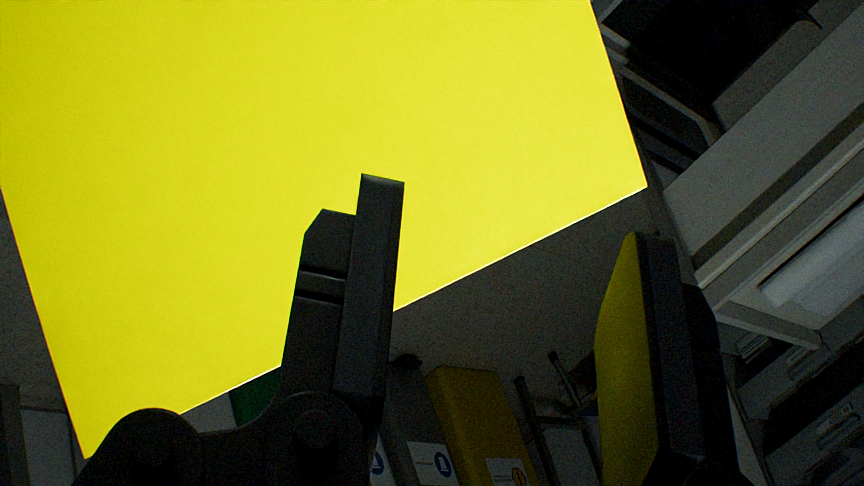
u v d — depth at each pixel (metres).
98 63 0.359
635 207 3.111
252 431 0.119
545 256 3.135
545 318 3.480
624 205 3.075
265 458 0.111
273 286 0.368
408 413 3.200
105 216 0.358
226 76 0.367
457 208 0.381
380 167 0.376
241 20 0.368
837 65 1.158
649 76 1.578
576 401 3.643
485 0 0.384
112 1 0.360
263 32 0.369
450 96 0.381
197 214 0.364
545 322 3.505
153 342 0.360
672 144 1.633
